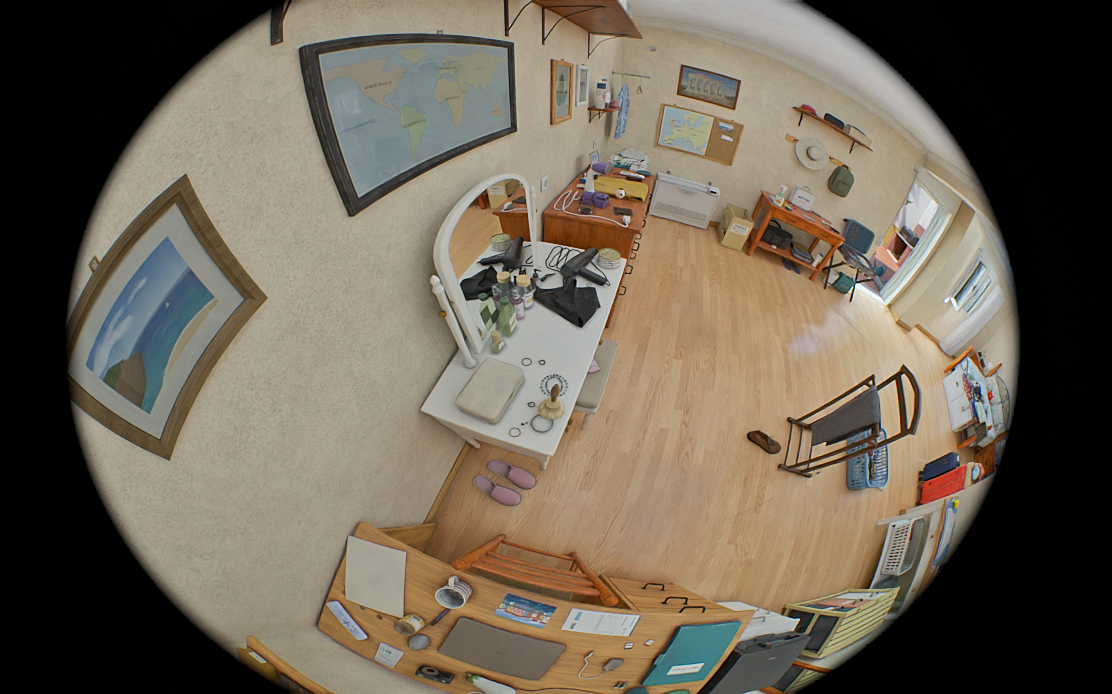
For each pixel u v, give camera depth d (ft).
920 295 5.470
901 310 6.931
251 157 0.650
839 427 3.450
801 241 8.573
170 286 0.525
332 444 1.916
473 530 4.231
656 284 7.783
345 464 2.098
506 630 1.614
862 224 6.183
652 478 4.786
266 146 0.687
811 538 3.397
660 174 8.686
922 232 8.021
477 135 2.188
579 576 2.315
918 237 8.737
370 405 2.324
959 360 4.032
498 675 1.154
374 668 0.894
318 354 1.637
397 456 2.944
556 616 1.745
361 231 1.633
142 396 0.405
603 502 4.559
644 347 6.527
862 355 6.270
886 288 7.880
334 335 1.739
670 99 6.153
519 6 1.131
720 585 3.229
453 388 3.243
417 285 2.476
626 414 5.583
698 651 1.159
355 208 1.437
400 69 1.000
